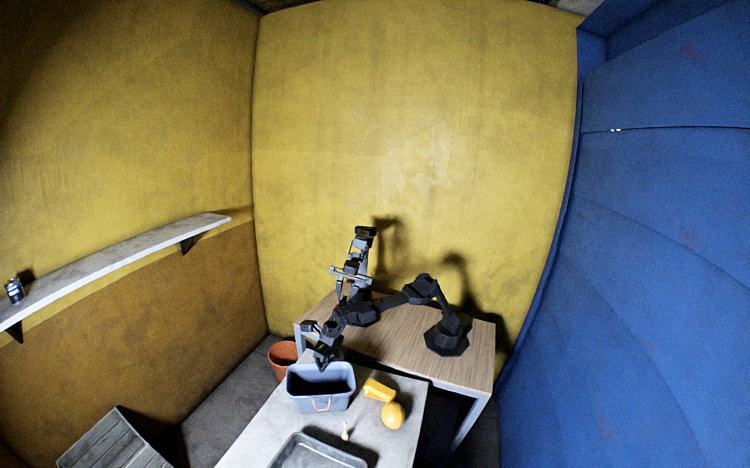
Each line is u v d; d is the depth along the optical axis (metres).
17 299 0.270
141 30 0.618
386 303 0.783
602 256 0.746
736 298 0.140
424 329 1.155
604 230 0.752
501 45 0.979
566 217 1.109
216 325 1.494
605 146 0.743
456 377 0.874
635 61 0.450
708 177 0.242
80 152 0.557
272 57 1.346
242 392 1.499
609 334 0.608
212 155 1.289
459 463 1.109
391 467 0.535
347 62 1.240
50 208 0.465
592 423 0.520
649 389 0.339
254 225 1.787
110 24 0.464
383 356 0.980
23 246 0.352
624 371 0.471
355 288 0.839
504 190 1.215
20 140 0.280
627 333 0.516
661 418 0.250
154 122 0.875
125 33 0.553
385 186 1.406
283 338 2.095
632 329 0.491
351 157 1.412
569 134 1.011
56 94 0.374
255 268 1.866
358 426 0.666
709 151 0.228
